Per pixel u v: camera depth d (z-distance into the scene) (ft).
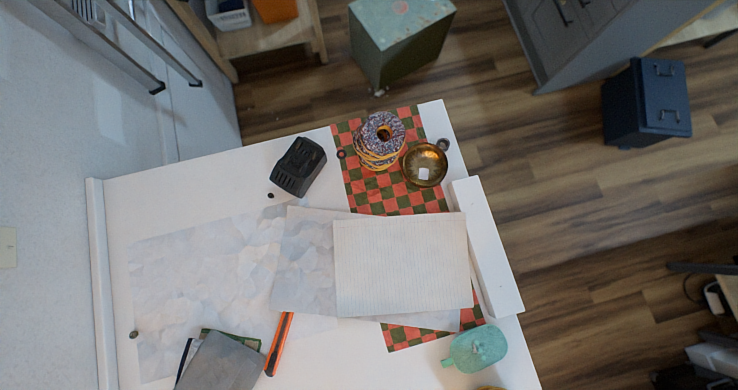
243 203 2.003
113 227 1.969
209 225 1.971
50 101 1.857
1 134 1.538
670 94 4.572
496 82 5.521
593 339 4.610
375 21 4.437
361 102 5.436
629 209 5.031
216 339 1.766
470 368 1.700
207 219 1.981
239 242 1.949
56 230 1.692
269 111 5.398
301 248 1.939
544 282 4.785
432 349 1.817
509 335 1.834
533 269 4.826
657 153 5.237
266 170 2.051
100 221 1.931
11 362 1.344
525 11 5.117
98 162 2.104
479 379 1.783
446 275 1.901
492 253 1.833
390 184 2.028
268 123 5.349
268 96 5.459
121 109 2.470
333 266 1.914
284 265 1.913
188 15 3.941
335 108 5.411
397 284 1.888
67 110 1.962
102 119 2.238
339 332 1.837
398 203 2.001
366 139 1.611
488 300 1.804
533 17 5.003
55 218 1.704
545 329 4.639
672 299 4.732
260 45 4.856
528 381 1.781
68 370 1.569
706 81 5.530
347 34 5.731
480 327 1.757
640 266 4.837
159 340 1.826
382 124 1.635
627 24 3.814
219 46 4.852
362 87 5.499
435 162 2.049
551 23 4.666
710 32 4.989
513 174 5.156
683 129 4.453
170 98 3.233
